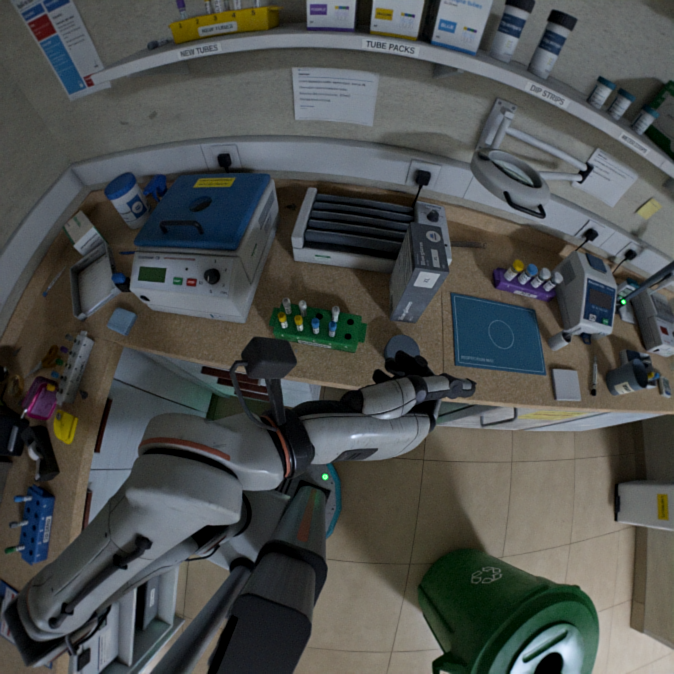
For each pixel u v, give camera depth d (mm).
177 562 361
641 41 192
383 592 1041
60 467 452
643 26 172
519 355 629
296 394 963
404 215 670
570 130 428
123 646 505
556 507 1196
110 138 596
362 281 698
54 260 701
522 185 382
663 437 1082
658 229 539
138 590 847
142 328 622
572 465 1301
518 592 568
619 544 1026
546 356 634
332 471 1080
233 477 166
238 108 558
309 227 651
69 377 512
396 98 502
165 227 499
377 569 1099
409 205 795
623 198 518
